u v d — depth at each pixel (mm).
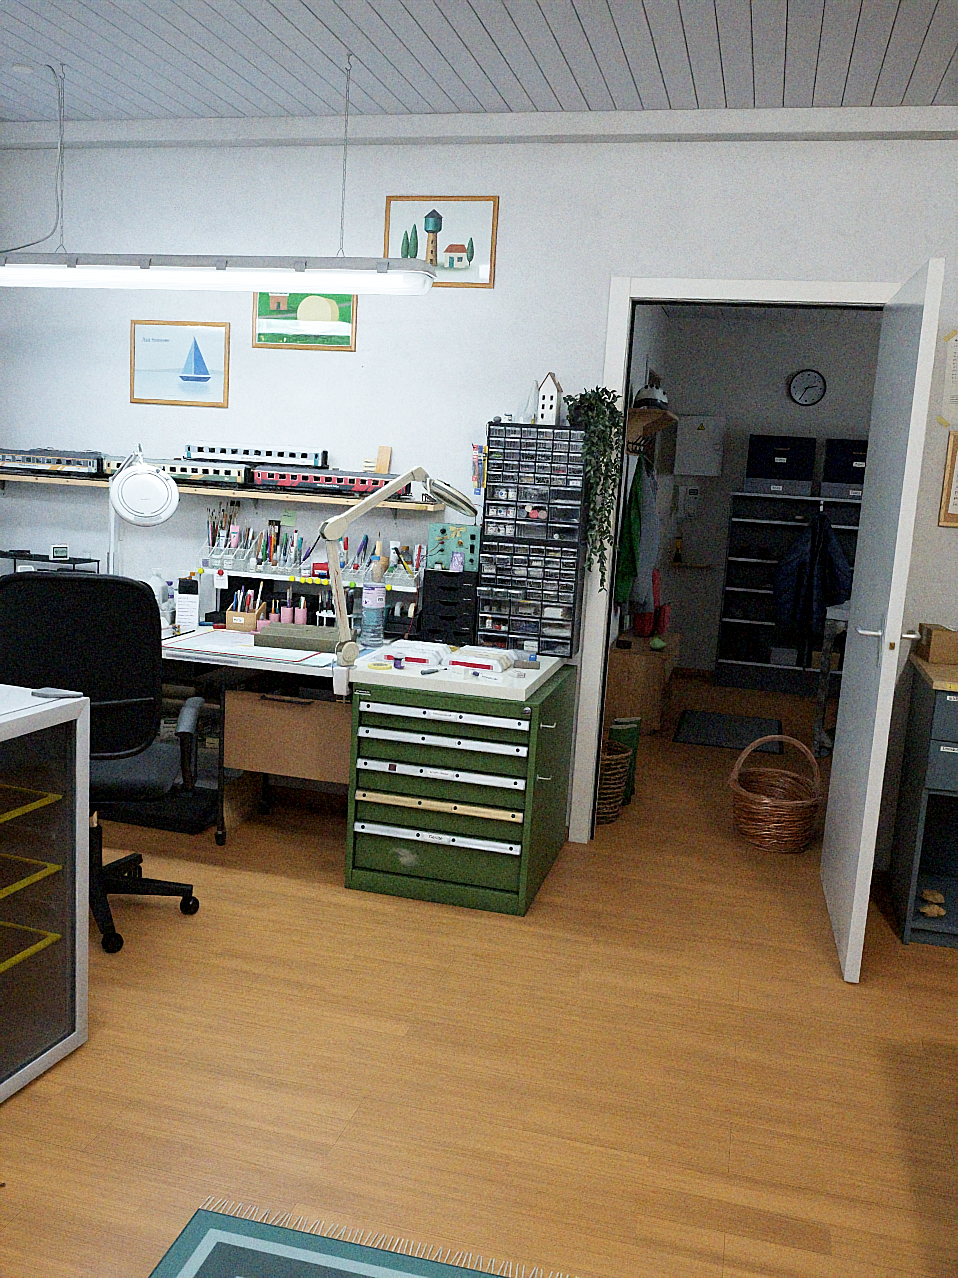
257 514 4482
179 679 4594
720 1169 2350
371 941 3342
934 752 3423
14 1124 2359
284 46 3396
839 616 5658
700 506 7747
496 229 4080
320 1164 2289
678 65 3359
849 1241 2150
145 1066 2607
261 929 3380
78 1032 2638
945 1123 2566
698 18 2998
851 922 3216
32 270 3728
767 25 3016
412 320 4218
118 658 3015
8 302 4643
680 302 4003
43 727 2407
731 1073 2727
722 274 3914
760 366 7521
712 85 3517
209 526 4421
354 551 4403
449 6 3017
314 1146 2347
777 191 3831
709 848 4338
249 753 3958
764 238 3862
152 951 3192
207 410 4481
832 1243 2141
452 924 3498
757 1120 2535
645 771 5376
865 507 3771
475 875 3629
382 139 4080
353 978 3102
